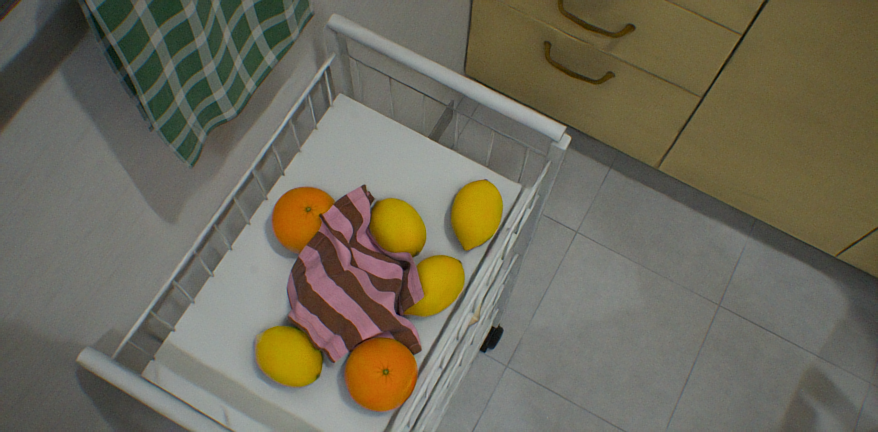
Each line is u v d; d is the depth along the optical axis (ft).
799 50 3.728
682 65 4.232
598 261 5.388
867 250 4.804
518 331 5.179
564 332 5.190
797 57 3.771
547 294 5.284
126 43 1.624
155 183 2.397
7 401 2.228
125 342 2.473
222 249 3.104
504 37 4.836
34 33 1.656
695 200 5.594
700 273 5.387
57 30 1.713
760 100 4.156
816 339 5.247
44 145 1.853
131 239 2.426
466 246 2.852
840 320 5.304
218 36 1.947
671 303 5.298
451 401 4.990
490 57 5.100
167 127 1.924
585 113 5.093
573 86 4.906
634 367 5.123
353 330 2.674
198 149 2.119
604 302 5.280
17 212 1.879
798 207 4.788
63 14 1.707
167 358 2.748
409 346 2.764
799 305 5.332
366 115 3.144
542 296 5.277
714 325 5.253
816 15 3.505
